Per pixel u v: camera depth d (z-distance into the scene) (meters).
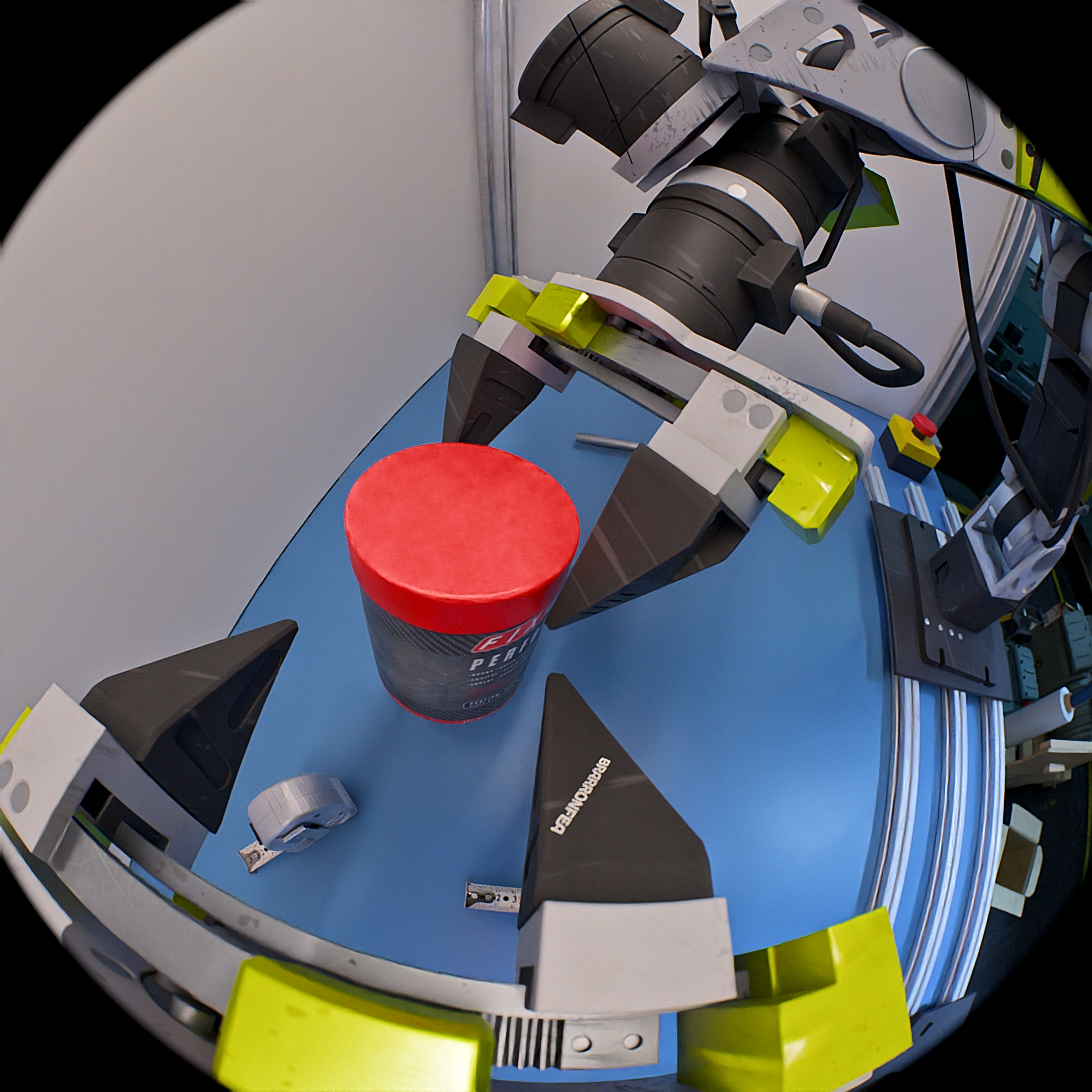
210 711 0.060
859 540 0.357
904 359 0.079
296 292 0.254
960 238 0.083
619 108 0.073
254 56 0.073
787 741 0.250
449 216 0.392
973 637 0.248
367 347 0.369
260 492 0.297
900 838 0.174
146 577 0.196
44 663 0.108
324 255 0.261
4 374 0.055
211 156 0.113
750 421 0.086
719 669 0.285
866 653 0.286
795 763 0.239
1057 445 0.113
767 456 0.092
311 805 0.176
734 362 0.093
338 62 0.132
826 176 0.074
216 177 0.128
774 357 0.523
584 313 0.115
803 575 0.333
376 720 0.261
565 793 0.060
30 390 0.077
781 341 0.497
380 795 0.230
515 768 0.246
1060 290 0.058
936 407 0.410
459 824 0.222
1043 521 0.141
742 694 0.273
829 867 0.188
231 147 0.121
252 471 0.281
